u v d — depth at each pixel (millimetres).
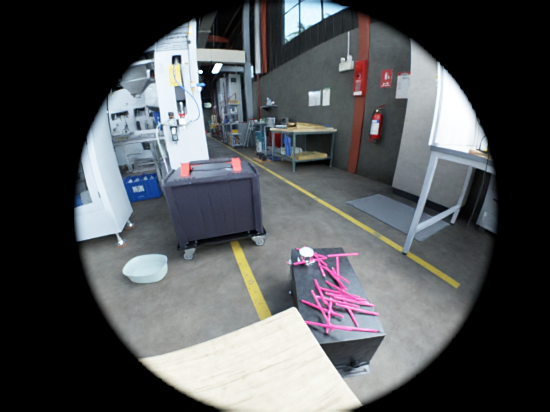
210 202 1127
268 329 83
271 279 1104
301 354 73
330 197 2279
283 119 4897
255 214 1250
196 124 1371
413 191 2085
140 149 3991
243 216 1241
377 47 2279
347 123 3192
